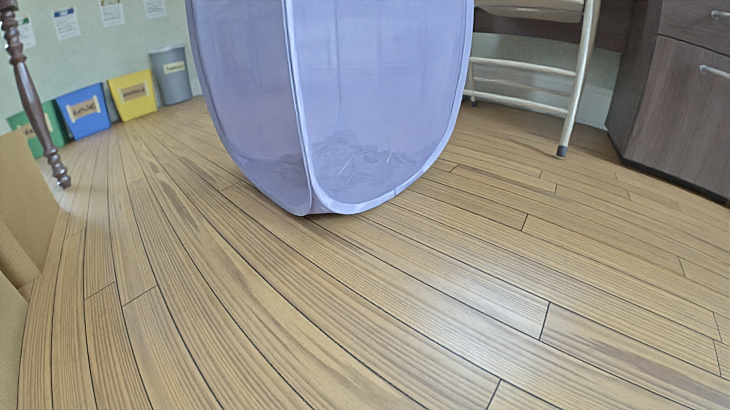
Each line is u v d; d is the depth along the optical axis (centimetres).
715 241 27.9
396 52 28.3
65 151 110.0
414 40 29.3
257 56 23.8
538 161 57.4
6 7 23.6
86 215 42.0
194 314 24.2
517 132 78.2
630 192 44.3
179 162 64.2
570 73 52.4
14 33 28.9
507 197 43.1
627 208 39.0
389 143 36.1
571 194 43.7
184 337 21.8
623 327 19.9
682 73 35.1
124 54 173.4
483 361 20.0
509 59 110.2
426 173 51.5
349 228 37.0
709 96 32.1
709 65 29.3
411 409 17.1
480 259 30.8
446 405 17.1
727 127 30.9
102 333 20.4
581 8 49.1
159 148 79.3
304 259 31.8
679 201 40.6
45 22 104.0
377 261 31.3
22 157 31.0
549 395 16.3
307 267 30.7
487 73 119.5
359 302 26.3
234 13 23.5
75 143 127.2
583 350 19.0
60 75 133.4
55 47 120.2
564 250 31.0
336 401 17.8
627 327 19.8
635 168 56.1
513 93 115.8
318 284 28.4
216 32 28.8
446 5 31.1
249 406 17.0
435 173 51.4
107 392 15.3
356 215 39.7
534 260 29.9
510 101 63.9
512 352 20.3
